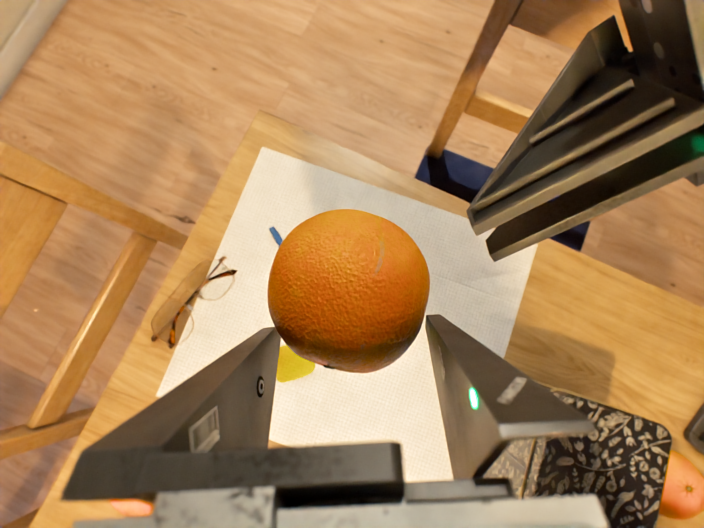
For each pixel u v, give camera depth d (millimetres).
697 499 388
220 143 1315
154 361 476
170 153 1308
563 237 787
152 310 485
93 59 1358
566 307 490
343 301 131
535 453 349
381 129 1328
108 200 494
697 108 100
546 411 77
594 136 125
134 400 468
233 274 490
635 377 478
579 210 124
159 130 1320
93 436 462
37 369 1197
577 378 477
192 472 69
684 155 111
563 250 501
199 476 68
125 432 85
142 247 598
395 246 141
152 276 1244
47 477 1151
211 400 101
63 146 1308
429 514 65
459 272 495
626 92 130
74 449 459
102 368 1199
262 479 67
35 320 1220
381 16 1394
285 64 1361
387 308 134
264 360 150
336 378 474
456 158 811
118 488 73
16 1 1258
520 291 492
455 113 666
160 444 78
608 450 337
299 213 505
